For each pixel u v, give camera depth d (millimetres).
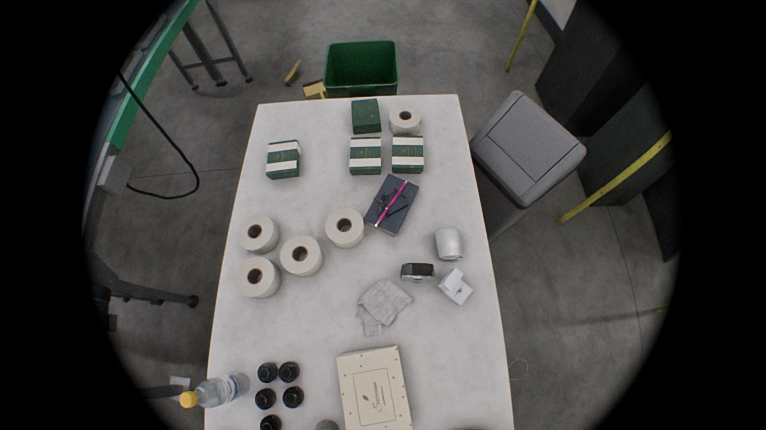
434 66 2206
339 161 892
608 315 1366
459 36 2387
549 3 2287
